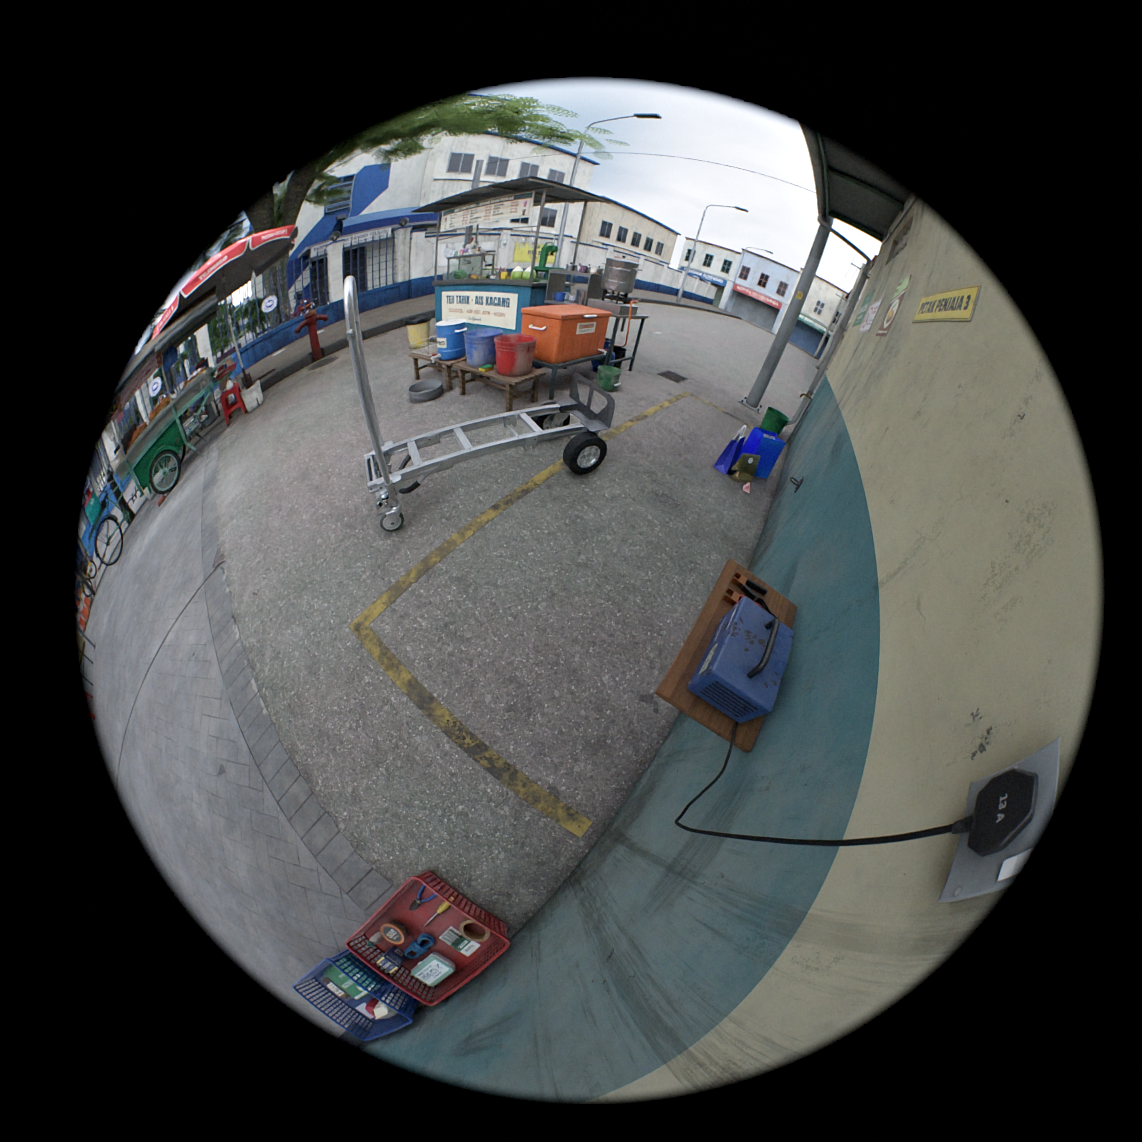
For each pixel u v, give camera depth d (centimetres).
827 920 11.0
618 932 33.4
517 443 148.2
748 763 47.3
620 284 195.1
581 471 175.1
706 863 34.7
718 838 37.7
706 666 49.8
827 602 55.0
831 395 150.4
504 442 142.4
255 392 192.6
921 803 12.0
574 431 161.5
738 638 49.7
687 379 323.5
